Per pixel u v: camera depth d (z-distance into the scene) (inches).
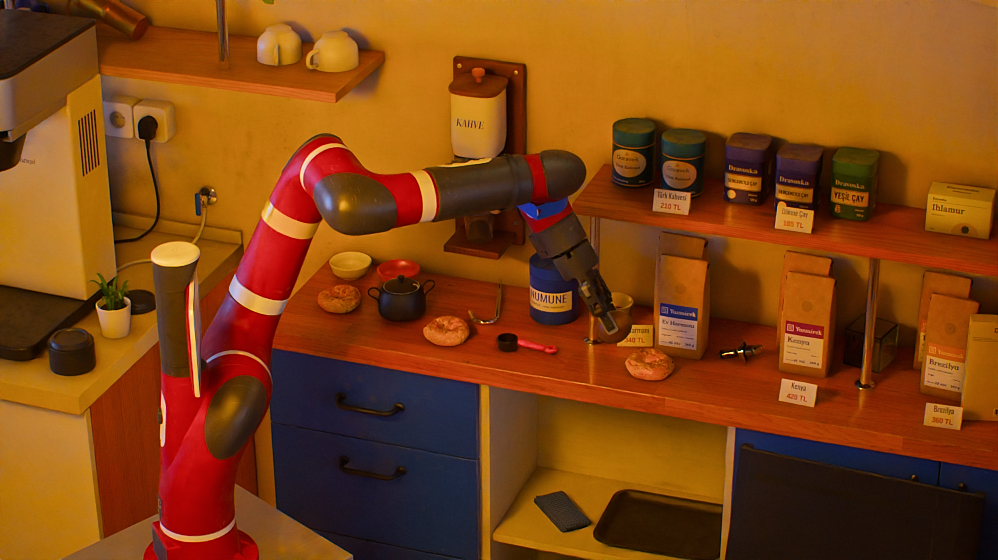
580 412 176.18
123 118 179.34
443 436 166.49
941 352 155.03
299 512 174.77
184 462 142.13
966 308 153.63
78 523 164.09
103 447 162.40
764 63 158.52
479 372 161.96
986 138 154.80
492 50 165.92
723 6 157.74
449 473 167.79
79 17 163.29
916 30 153.24
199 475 141.96
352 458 170.49
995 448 150.00
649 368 159.04
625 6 160.49
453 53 167.20
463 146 164.86
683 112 162.52
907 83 155.21
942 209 154.03
